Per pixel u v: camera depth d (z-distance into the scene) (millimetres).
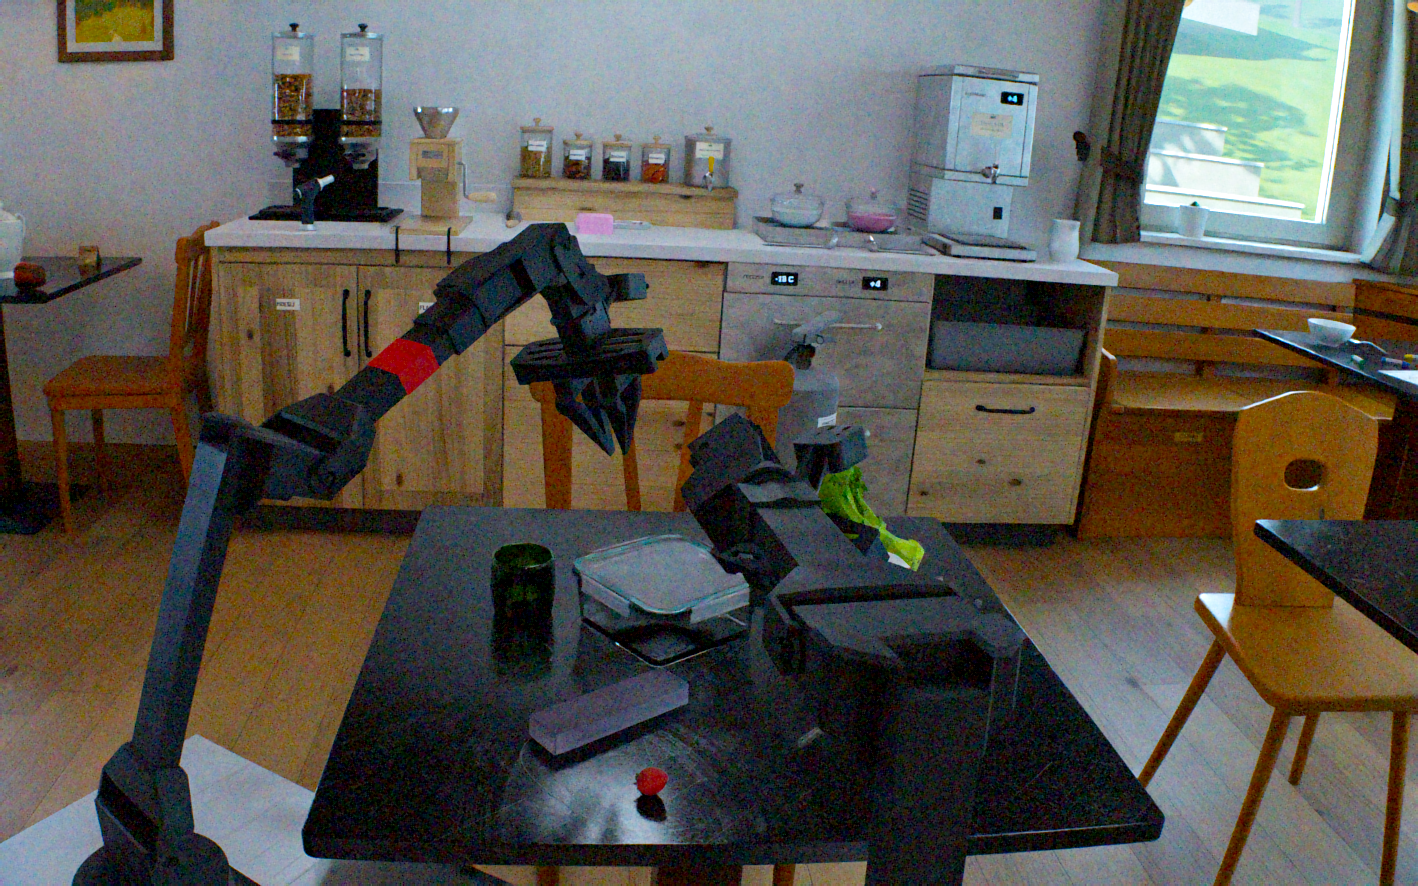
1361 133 3804
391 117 3369
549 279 936
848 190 3575
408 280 2924
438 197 3141
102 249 3397
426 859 783
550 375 1012
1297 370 3928
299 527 3180
